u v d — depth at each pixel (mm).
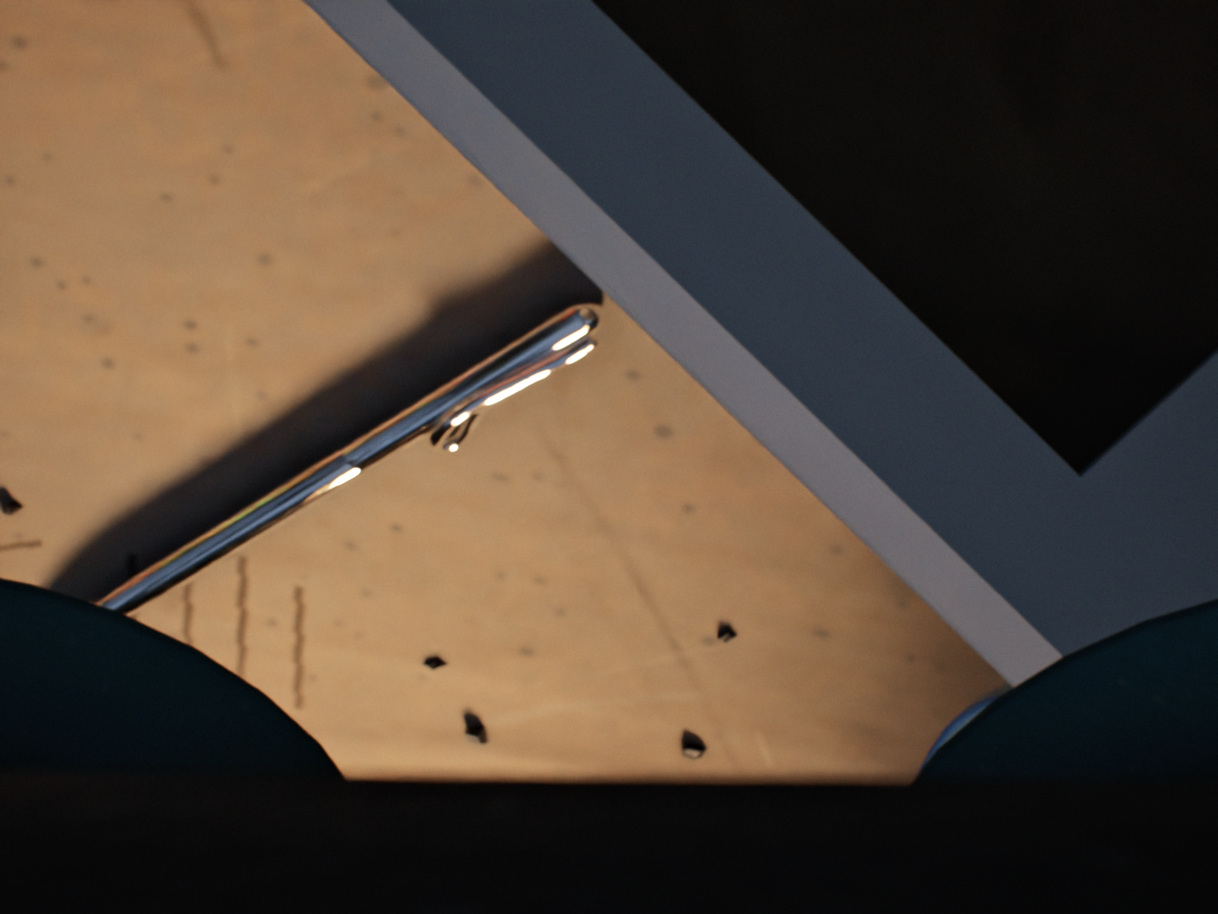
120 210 542
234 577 565
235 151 531
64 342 557
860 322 304
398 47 290
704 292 291
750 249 300
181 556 558
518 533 543
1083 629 296
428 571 552
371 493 549
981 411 307
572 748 557
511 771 563
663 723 549
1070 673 97
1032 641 293
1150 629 96
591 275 294
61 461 567
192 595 570
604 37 306
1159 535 314
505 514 542
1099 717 96
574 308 515
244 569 563
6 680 95
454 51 290
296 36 519
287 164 529
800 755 542
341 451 540
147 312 549
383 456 537
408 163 521
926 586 295
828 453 292
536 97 293
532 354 519
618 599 542
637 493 532
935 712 530
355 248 531
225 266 540
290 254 536
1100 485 313
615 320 520
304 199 531
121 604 566
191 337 548
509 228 520
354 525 553
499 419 535
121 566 572
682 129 305
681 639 541
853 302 305
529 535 542
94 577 575
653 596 539
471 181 519
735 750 546
